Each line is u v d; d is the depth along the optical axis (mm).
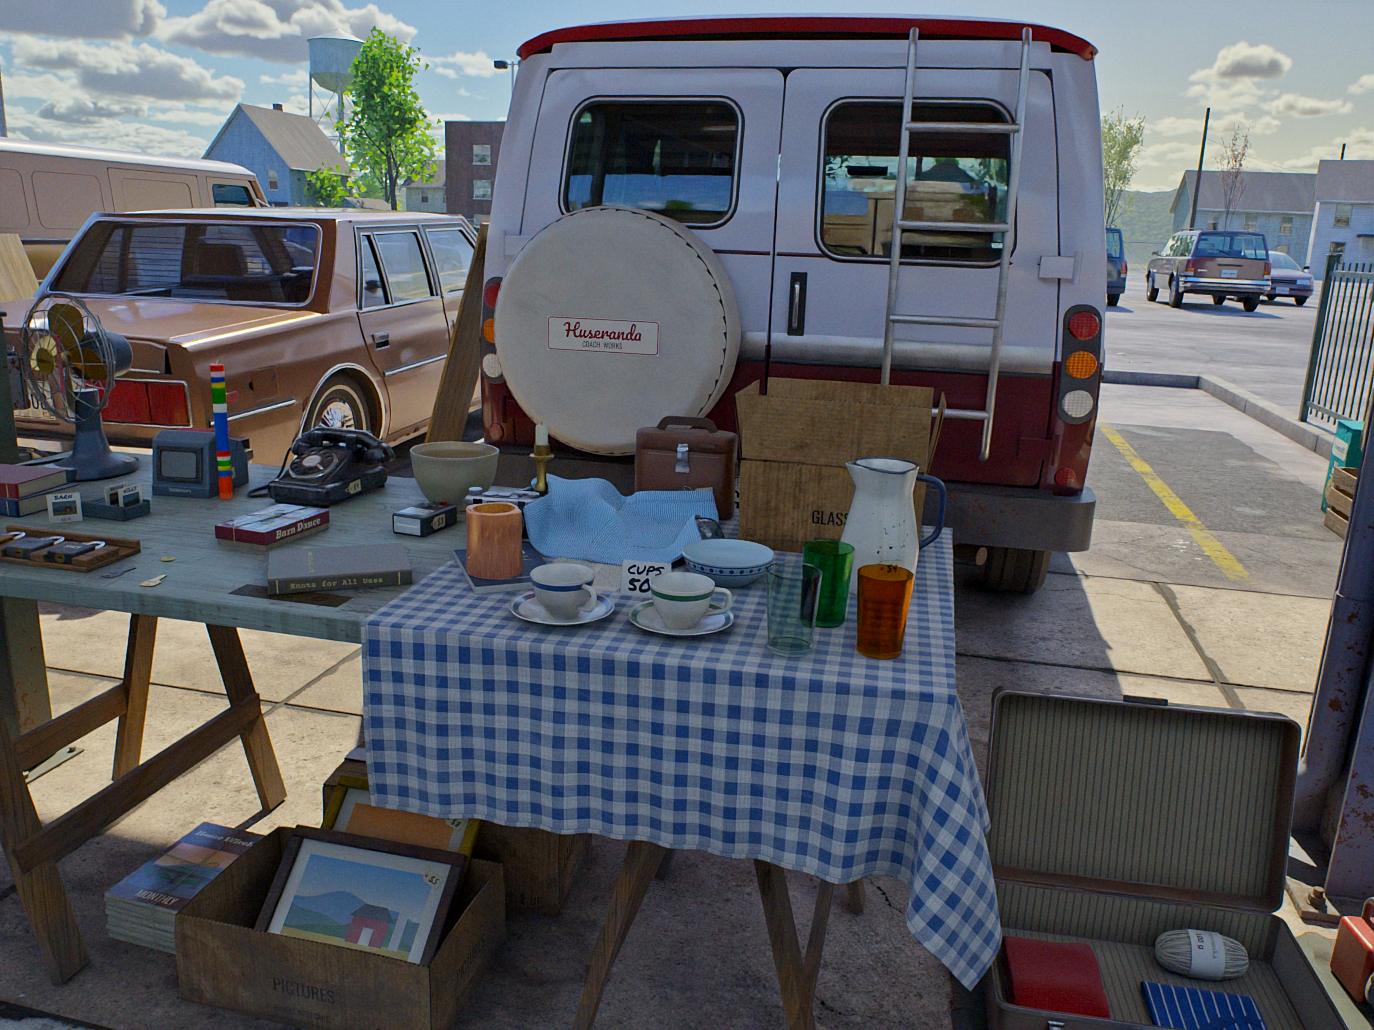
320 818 2326
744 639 1371
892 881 2171
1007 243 2898
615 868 2184
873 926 2025
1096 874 2025
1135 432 7795
